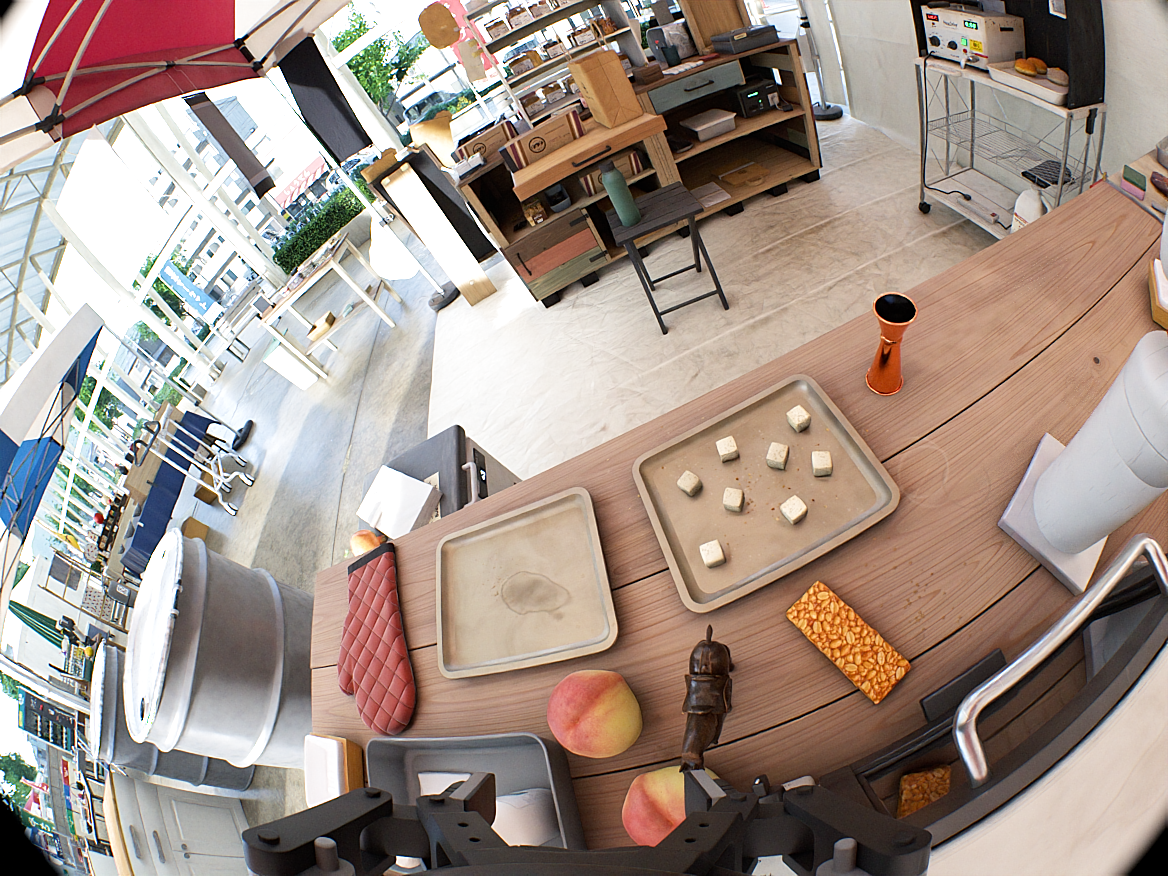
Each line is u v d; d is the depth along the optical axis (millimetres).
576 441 1474
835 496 357
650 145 1544
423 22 1203
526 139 1230
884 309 340
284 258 5351
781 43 1238
